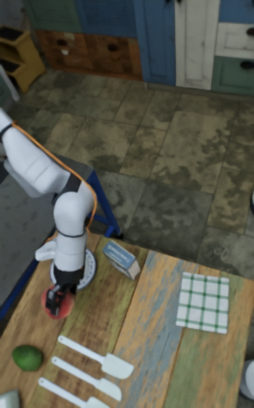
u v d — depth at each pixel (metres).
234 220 1.904
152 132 2.346
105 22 2.236
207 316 0.924
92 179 1.331
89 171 1.287
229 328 0.917
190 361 0.889
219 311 0.926
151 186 2.111
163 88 2.522
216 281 0.974
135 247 1.085
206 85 2.307
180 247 1.868
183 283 0.983
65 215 0.616
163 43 2.137
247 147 2.156
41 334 0.985
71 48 2.549
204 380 0.862
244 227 1.875
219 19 1.859
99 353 0.934
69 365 0.922
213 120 2.319
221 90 2.300
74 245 0.679
